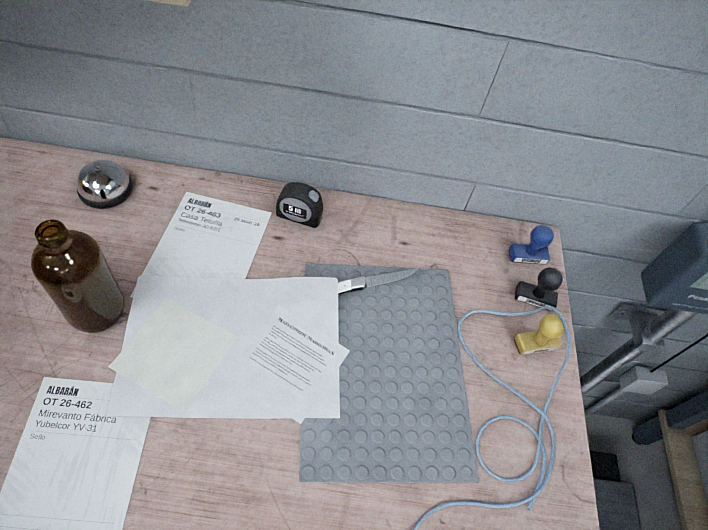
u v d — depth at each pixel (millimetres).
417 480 655
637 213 877
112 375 693
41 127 881
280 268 812
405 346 755
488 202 900
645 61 652
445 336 771
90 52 743
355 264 831
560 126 751
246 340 739
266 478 642
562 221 917
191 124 835
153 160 915
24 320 722
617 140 762
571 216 903
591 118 733
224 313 758
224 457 651
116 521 598
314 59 709
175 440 656
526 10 619
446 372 739
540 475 674
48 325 722
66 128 876
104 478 622
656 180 812
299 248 836
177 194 871
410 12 639
